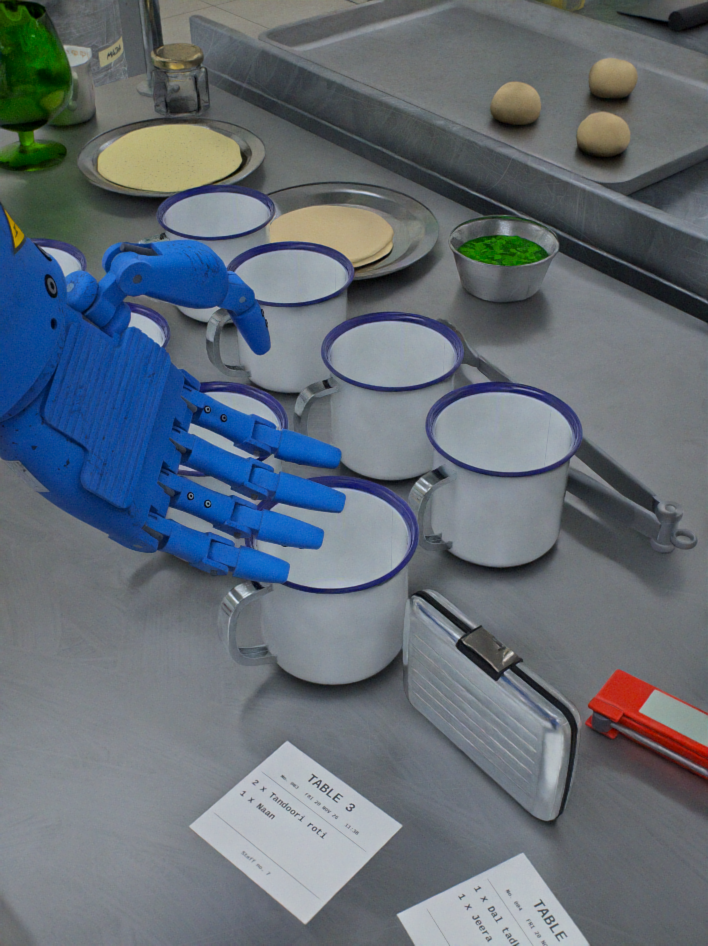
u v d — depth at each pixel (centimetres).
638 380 85.1
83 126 121.8
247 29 400.5
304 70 121.4
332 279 85.0
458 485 66.5
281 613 60.0
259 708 61.6
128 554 70.9
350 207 106.3
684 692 62.3
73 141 118.8
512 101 118.9
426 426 67.5
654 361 87.1
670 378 85.3
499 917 52.3
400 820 56.3
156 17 124.2
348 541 66.2
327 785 57.8
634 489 72.6
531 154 108.8
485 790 57.6
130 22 328.3
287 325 79.7
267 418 70.4
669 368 86.3
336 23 140.9
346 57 136.5
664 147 116.3
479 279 92.2
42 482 44.4
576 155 114.9
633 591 68.3
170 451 49.6
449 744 59.7
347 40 141.0
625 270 99.1
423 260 99.2
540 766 53.3
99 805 57.0
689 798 57.2
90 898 53.1
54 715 61.3
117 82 131.4
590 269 97.9
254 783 57.9
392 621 61.2
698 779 58.0
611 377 85.4
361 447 74.4
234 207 93.0
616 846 55.1
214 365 81.8
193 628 66.1
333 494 53.9
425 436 74.0
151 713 61.4
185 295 47.2
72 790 57.7
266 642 63.3
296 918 52.3
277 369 82.1
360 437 74.0
